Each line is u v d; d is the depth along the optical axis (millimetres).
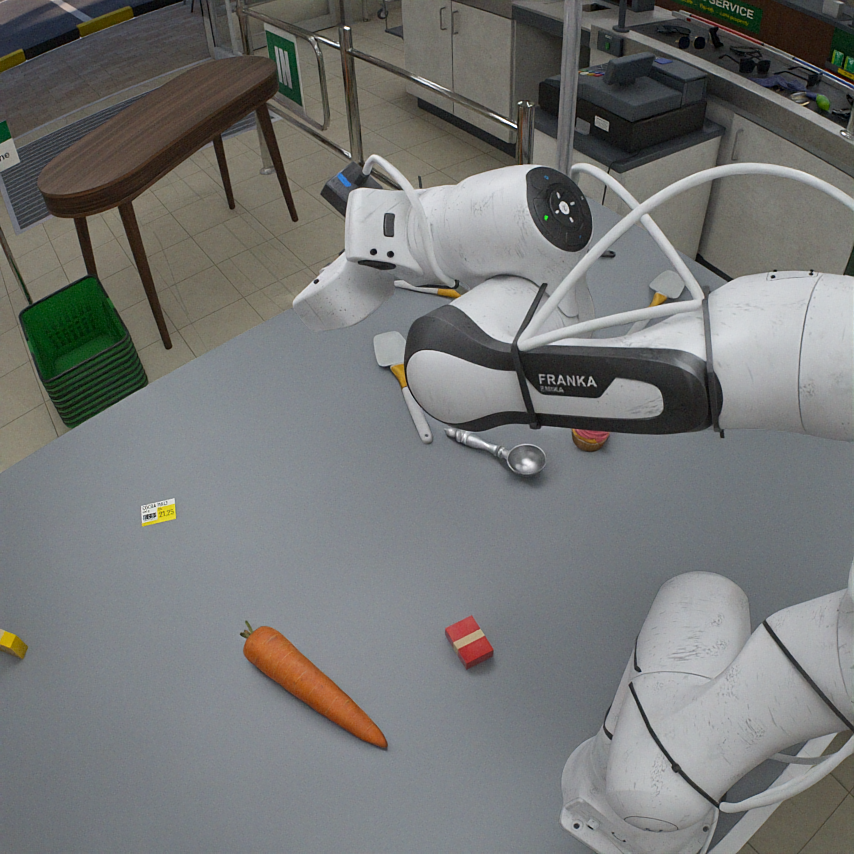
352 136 2578
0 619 1029
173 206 3349
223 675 980
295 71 2675
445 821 841
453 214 563
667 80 2134
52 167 2188
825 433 420
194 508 1172
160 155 2193
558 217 524
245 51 2977
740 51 2463
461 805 855
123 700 949
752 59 2422
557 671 973
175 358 2616
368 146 3631
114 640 1013
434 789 870
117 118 2409
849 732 1607
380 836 829
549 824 831
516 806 850
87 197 2067
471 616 1009
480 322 537
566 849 807
